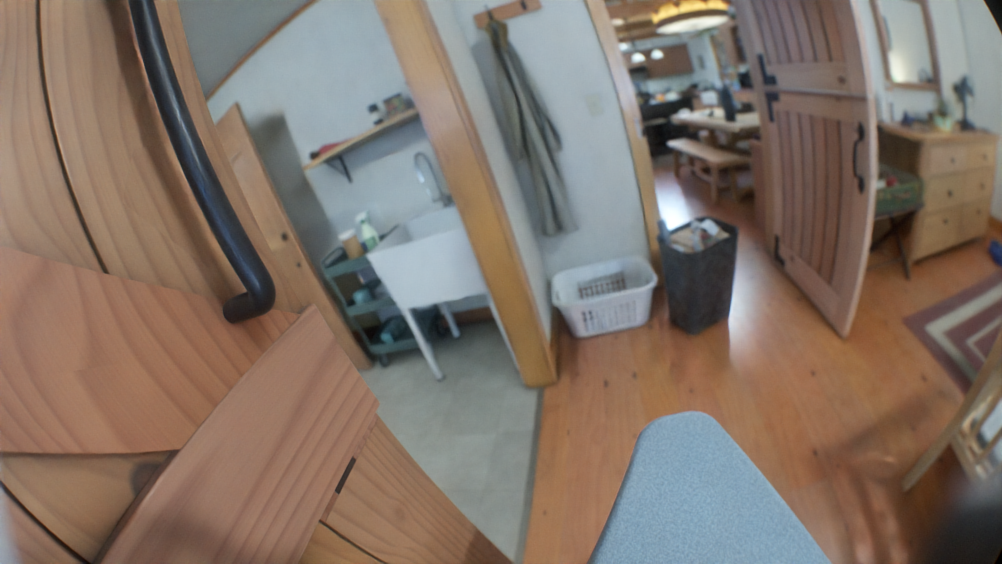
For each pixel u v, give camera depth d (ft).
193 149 0.437
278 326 0.773
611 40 4.274
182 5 2.538
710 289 4.463
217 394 0.565
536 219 6.334
